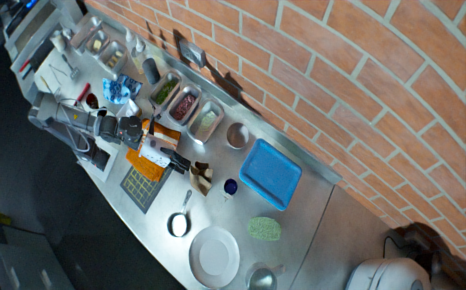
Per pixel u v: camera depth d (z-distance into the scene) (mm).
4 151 1839
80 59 1108
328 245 750
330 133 649
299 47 502
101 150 833
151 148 627
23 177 1727
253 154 776
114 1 942
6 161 1789
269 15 489
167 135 881
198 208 809
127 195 821
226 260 734
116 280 1449
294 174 751
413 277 446
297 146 818
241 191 832
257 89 751
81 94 983
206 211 805
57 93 1022
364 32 356
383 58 361
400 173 529
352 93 483
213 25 651
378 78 400
